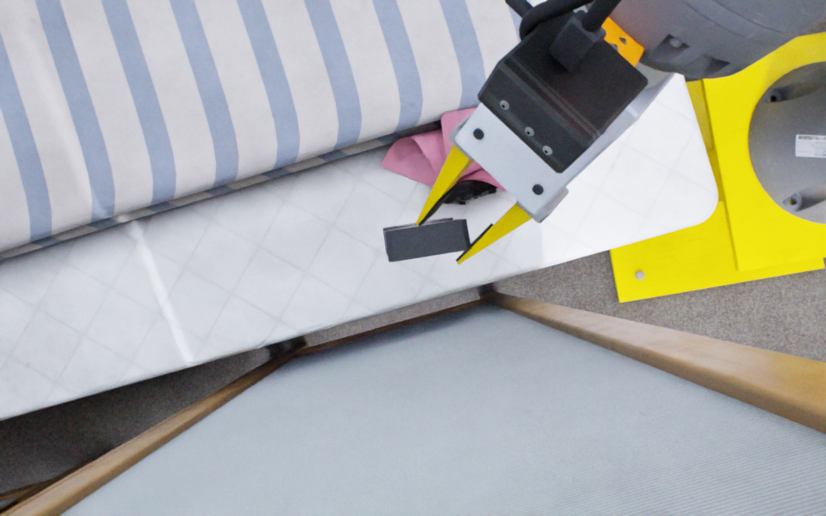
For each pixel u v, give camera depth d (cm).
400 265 80.6
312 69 72.3
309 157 73.8
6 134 72.1
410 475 28.4
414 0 72.6
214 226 80.8
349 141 73.3
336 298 80.5
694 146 81.1
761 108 91.0
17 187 71.8
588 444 26.0
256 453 42.4
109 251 80.8
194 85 72.2
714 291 133.3
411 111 72.6
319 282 80.6
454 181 40.0
